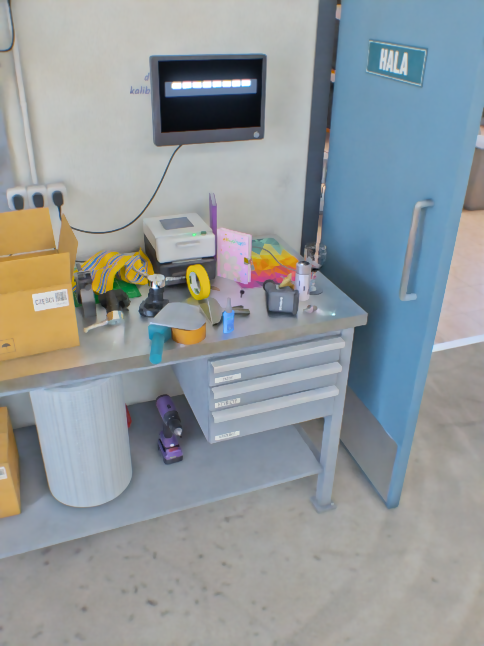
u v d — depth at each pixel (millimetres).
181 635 1860
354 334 2377
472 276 4251
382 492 2343
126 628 1876
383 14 1858
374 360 2253
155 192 2098
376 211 2081
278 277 2081
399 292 1908
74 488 1992
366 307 2251
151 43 1939
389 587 2025
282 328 1777
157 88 1883
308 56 2152
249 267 2012
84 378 1654
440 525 2266
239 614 1928
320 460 2250
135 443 2334
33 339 1601
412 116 1799
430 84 1695
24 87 1865
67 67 1883
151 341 1698
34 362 1593
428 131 1737
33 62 1841
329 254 2484
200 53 2011
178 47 1976
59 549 2135
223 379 1822
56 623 1884
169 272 1952
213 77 1929
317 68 2181
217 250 2035
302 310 1878
